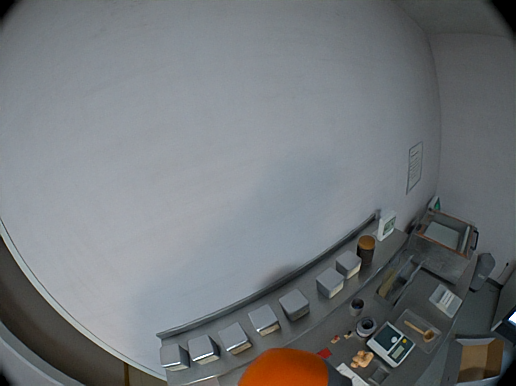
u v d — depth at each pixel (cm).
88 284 31.6
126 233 33.9
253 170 42.6
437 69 87.4
